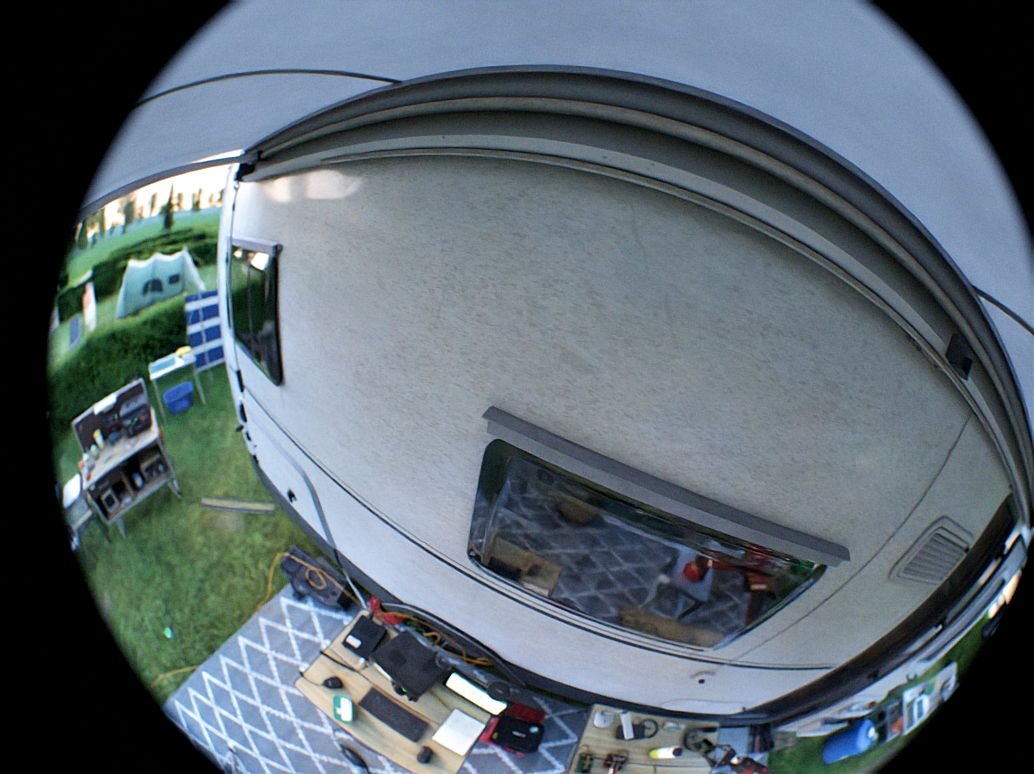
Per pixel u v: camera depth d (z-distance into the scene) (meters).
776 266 0.323
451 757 0.562
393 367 0.612
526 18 0.129
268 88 0.151
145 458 0.903
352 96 0.321
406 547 0.905
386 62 0.207
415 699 0.719
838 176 0.191
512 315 0.480
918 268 0.177
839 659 0.489
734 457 0.434
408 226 0.484
